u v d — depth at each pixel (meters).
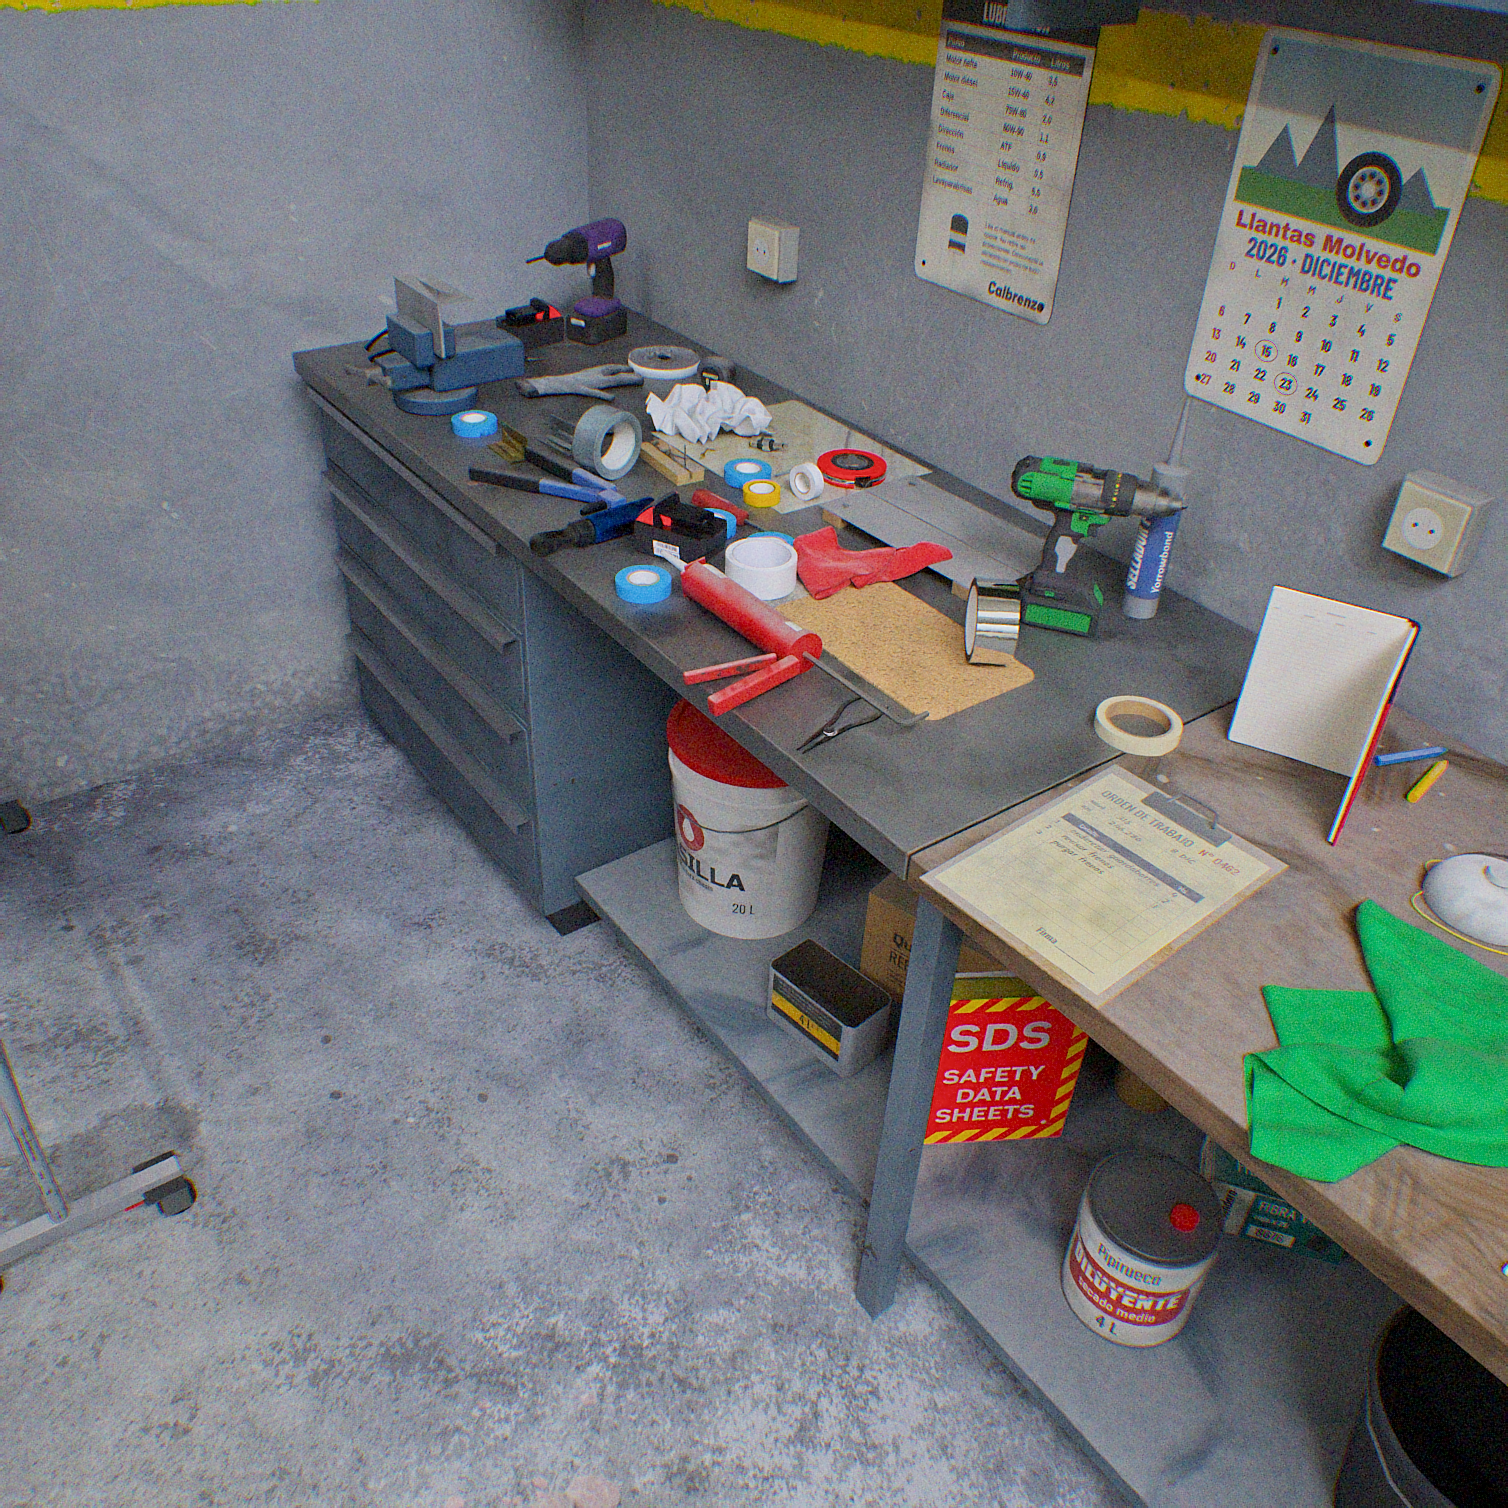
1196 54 1.614
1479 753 1.589
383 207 2.613
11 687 2.639
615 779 2.399
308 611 2.958
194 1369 1.807
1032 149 1.859
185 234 2.419
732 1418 1.789
